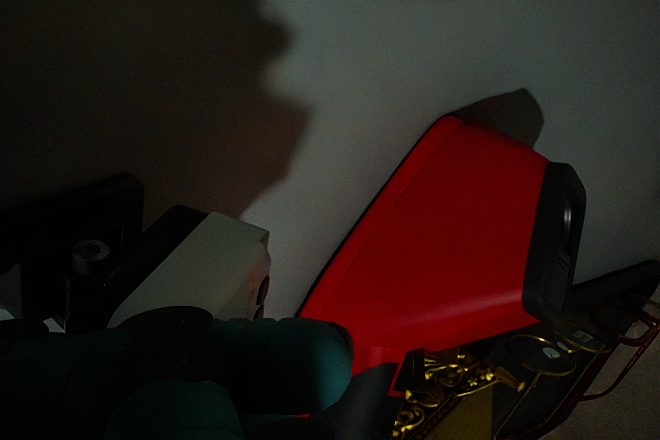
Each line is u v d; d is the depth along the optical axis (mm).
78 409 122
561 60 377
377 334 319
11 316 223
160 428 104
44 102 191
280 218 288
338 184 302
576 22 365
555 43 363
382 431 329
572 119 428
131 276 181
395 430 382
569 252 337
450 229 311
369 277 319
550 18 346
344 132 285
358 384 323
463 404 390
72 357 127
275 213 284
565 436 943
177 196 243
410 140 321
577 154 464
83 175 212
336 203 309
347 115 281
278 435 166
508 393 656
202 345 126
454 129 322
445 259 309
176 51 210
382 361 324
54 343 132
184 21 206
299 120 263
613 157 513
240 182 260
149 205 236
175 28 206
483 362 394
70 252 200
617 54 421
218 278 183
